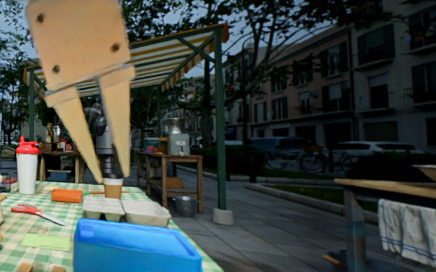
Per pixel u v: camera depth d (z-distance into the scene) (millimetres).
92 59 167
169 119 3411
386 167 3161
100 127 3141
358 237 1102
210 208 3289
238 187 5025
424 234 817
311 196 3625
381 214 937
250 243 2107
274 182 5701
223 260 1784
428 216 806
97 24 159
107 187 753
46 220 598
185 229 2445
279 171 7234
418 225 837
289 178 5773
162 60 3732
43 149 3620
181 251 237
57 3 158
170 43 3122
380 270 1300
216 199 3856
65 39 165
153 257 222
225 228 2488
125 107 194
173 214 2979
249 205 3483
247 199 3880
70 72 172
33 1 171
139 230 293
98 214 588
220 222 2621
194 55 3397
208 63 9476
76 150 4001
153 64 3928
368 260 1338
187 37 3005
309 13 5499
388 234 920
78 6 157
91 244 242
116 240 263
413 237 848
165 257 218
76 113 201
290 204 3559
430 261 801
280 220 2786
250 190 4679
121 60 165
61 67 171
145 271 224
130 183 5418
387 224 922
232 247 2023
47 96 195
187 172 7823
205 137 10990
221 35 2736
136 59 3594
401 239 883
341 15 6758
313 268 1682
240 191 4573
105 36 161
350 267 1124
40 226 554
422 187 946
